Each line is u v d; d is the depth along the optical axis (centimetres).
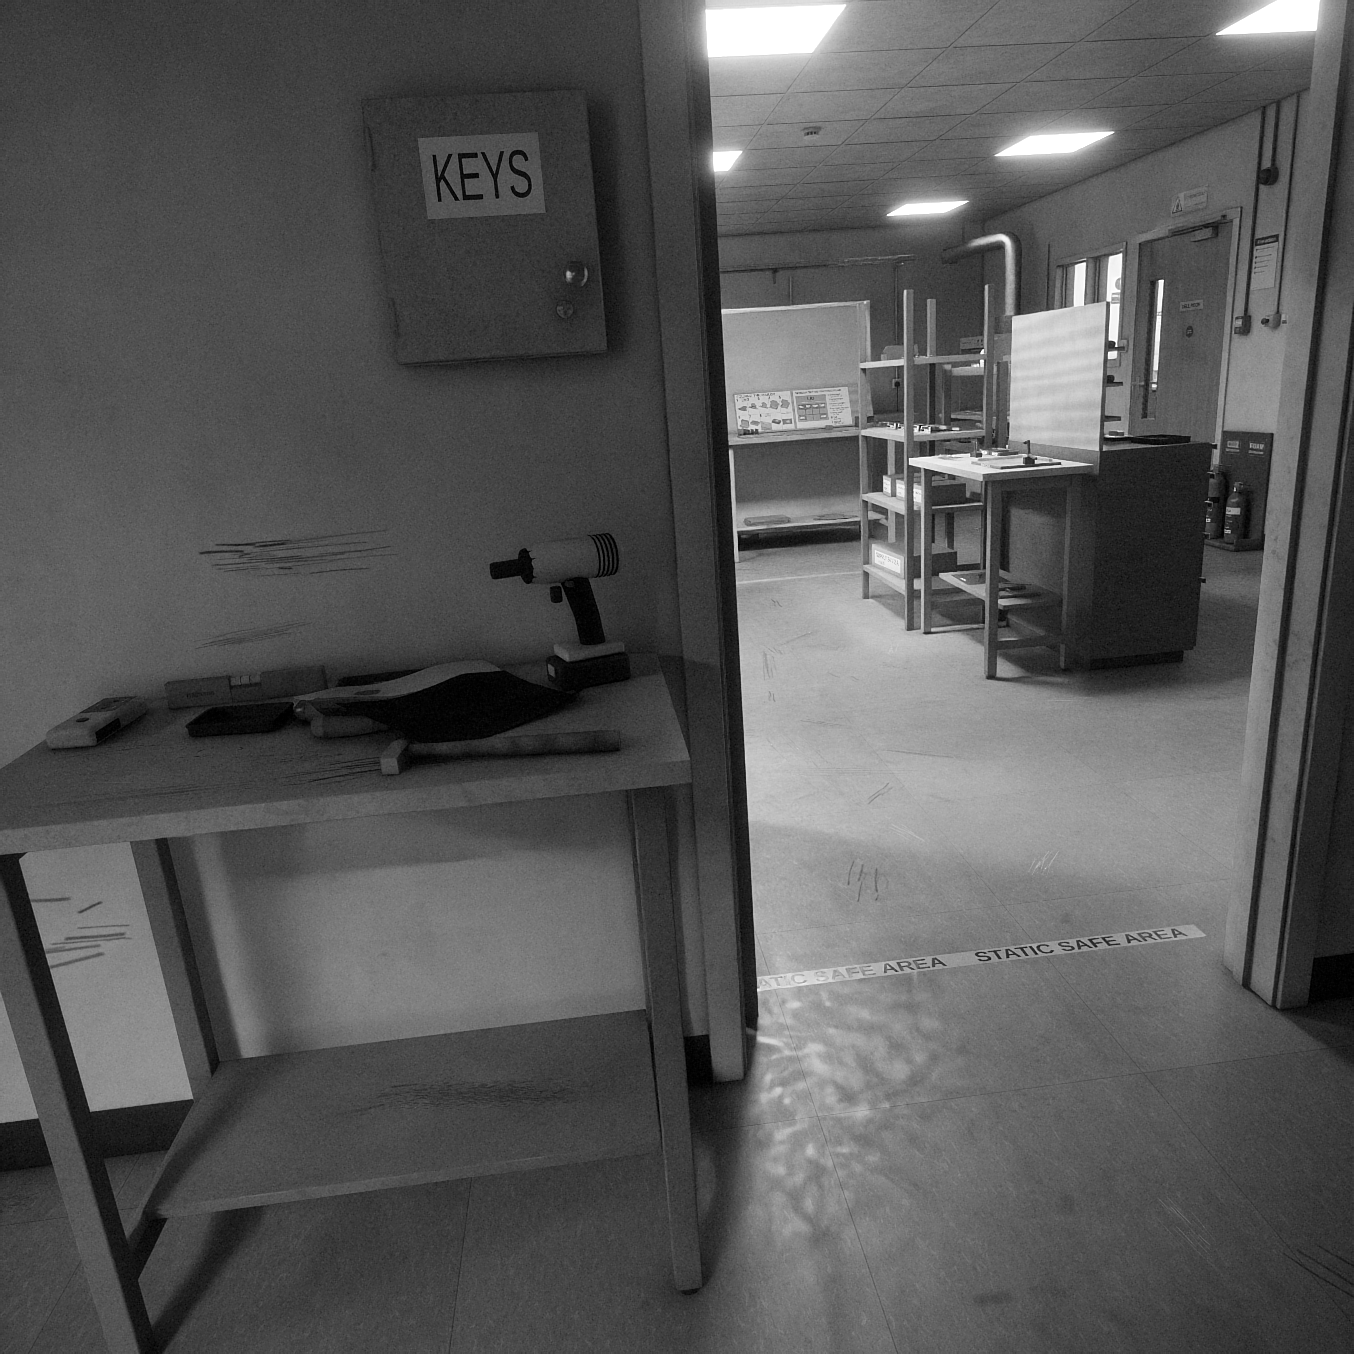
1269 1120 166.4
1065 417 406.3
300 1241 155.9
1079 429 395.9
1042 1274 141.4
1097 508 388.2
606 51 137.2
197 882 164.3
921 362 453.9
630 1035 168.3
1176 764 310.6
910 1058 187.4
